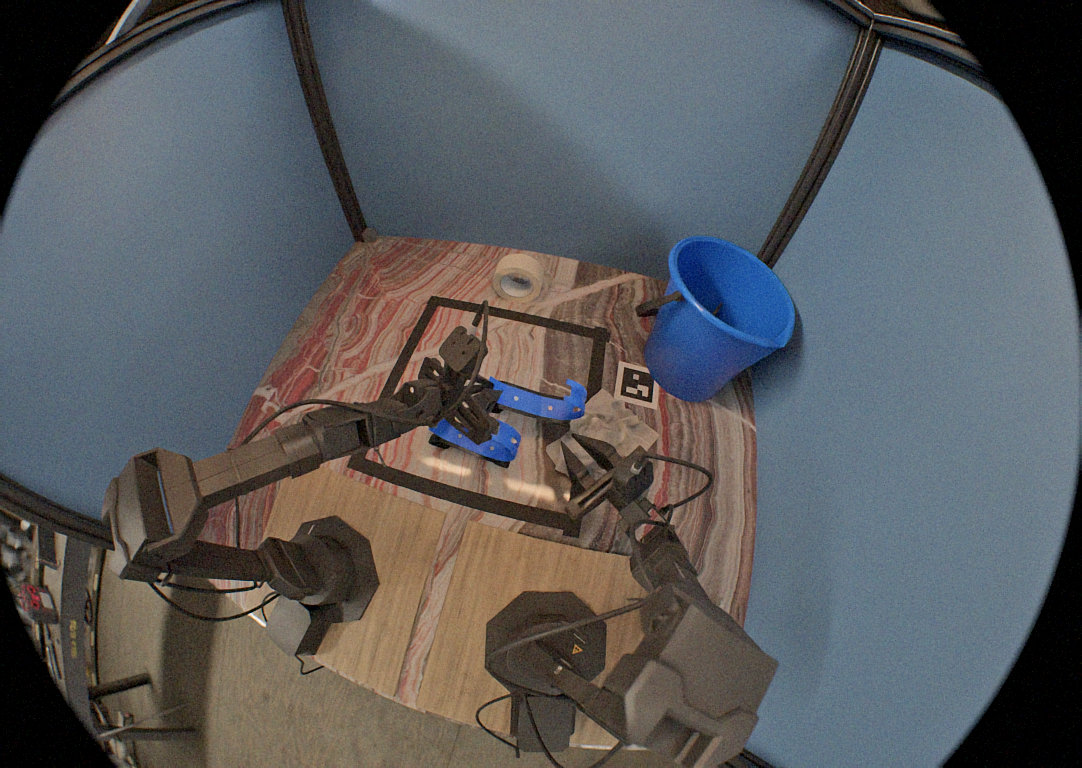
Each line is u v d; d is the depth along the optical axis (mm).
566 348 751
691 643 132
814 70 258
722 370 559
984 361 115
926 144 134
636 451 491
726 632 135
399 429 366
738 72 345
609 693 166
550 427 661
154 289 335
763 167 494
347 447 323
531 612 481
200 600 929
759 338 447
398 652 439
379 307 808
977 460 115
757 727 269
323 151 646
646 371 727
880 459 281
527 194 747
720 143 492
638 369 729
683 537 556
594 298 828
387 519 556
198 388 498
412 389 400
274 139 483
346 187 768
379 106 563
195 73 193
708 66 360
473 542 544
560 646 396
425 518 561
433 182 759
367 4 316
